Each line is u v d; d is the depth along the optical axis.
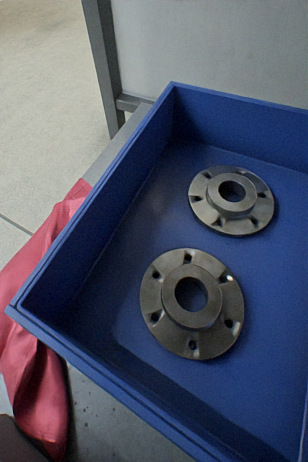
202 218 0.402
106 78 0.627
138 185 0.452
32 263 0.392
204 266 0.358
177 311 0.314
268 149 0.447
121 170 0.367
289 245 0.375
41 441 0.280
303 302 0.330
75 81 1.049
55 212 0.434
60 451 0.265
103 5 0.515
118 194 0.386
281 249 0.373
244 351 0.306
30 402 0.295
